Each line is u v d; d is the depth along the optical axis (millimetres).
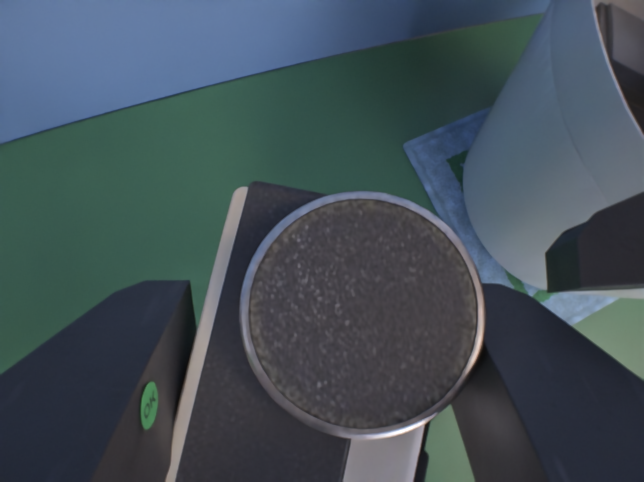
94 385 70
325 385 77
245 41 428
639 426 62
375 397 77
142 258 448
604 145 213
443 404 76
